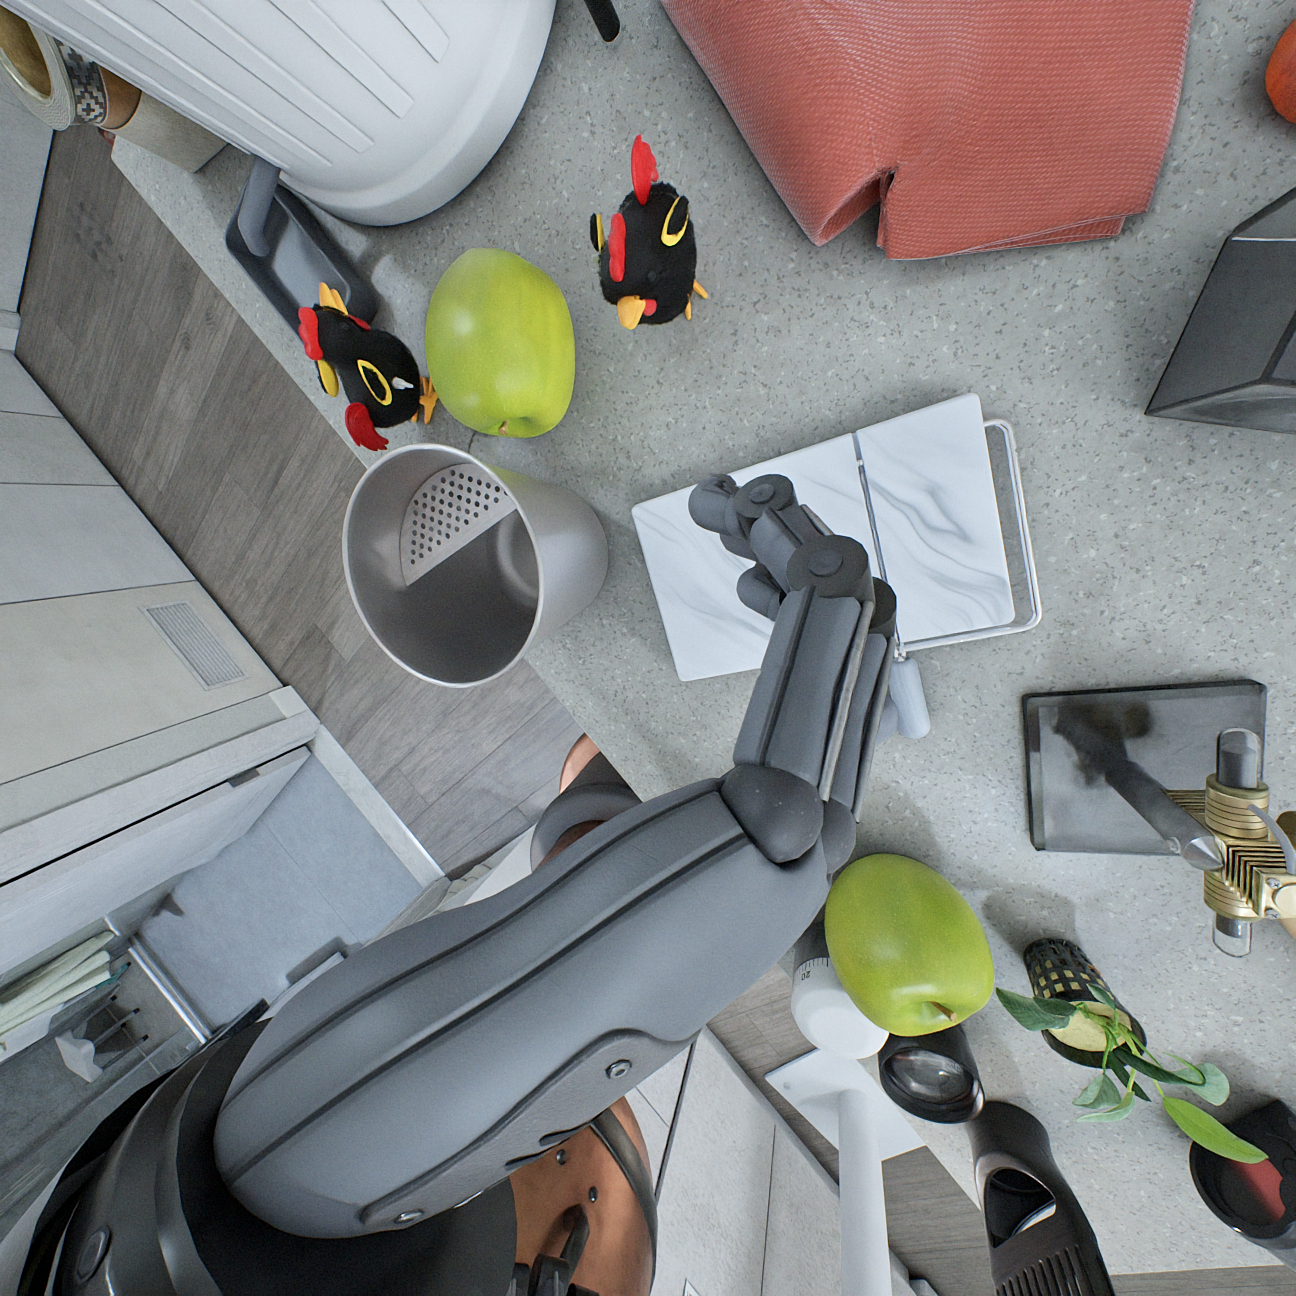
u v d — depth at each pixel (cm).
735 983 6.7
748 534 9.9
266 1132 5.7
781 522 8.9
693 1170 126.5
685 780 39.6
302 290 39.4
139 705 155.3
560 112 30.6
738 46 23.9
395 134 28.5
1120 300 24.6
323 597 174.2
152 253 160.4
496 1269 7.1
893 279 27.3
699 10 24.2
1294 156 21.7
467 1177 6.0
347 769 192.4
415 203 32.9
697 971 6.1
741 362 30.8
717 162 28.6
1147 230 23.7
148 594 176.4
